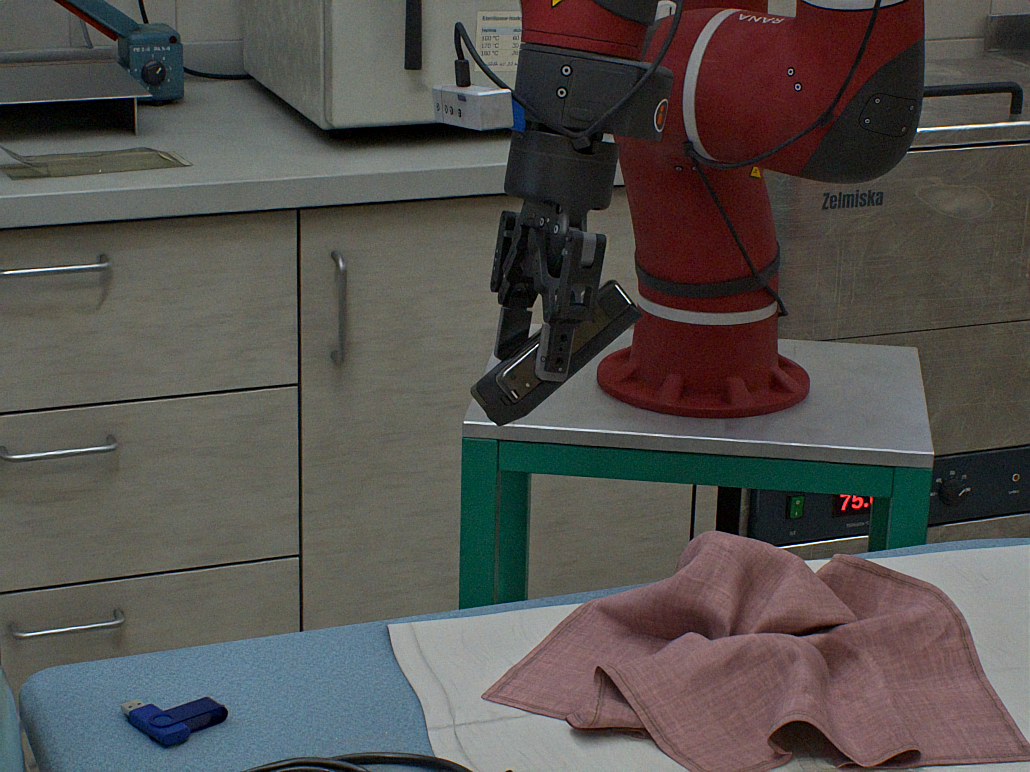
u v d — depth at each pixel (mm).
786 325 3010
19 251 2539
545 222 1511
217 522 2739
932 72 3362
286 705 1348
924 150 3002
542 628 1455
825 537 3147
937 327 3100
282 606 2809
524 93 1494
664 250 2082
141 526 2703
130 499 2687
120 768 1270
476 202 2728
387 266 2712
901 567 1551
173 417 2673
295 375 2714
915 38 1840
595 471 2058
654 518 2972
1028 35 3625
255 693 1362
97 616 2720
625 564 2978
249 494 2742
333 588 2828
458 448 2829
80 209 2522
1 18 3033
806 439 2034
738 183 2061
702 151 1967
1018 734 1332
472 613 1479
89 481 2660
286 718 1332
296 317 2690
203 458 2704
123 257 2586
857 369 2230
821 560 1571
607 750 1303
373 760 1281
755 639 1339
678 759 1292
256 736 1310
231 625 2791
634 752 1302
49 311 2574
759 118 1897
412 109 2737
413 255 2720
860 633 1411
